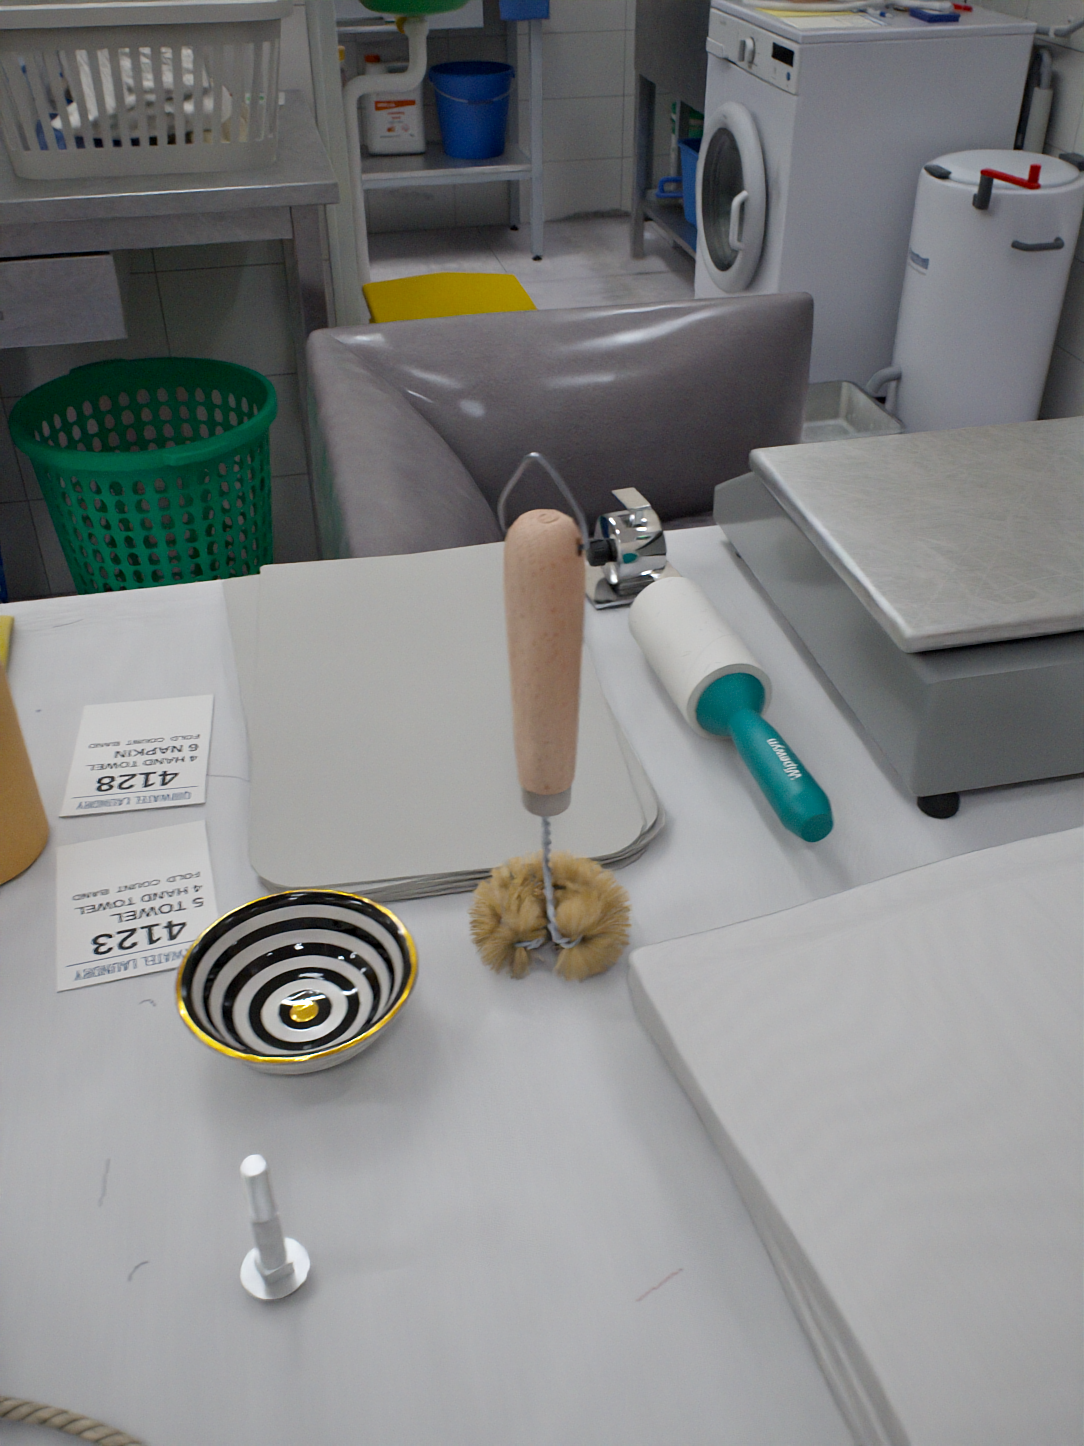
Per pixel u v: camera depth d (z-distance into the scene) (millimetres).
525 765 559
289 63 2182
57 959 623
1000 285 2836
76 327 1756
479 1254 501
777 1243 487
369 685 786
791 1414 451
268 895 608
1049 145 3074
